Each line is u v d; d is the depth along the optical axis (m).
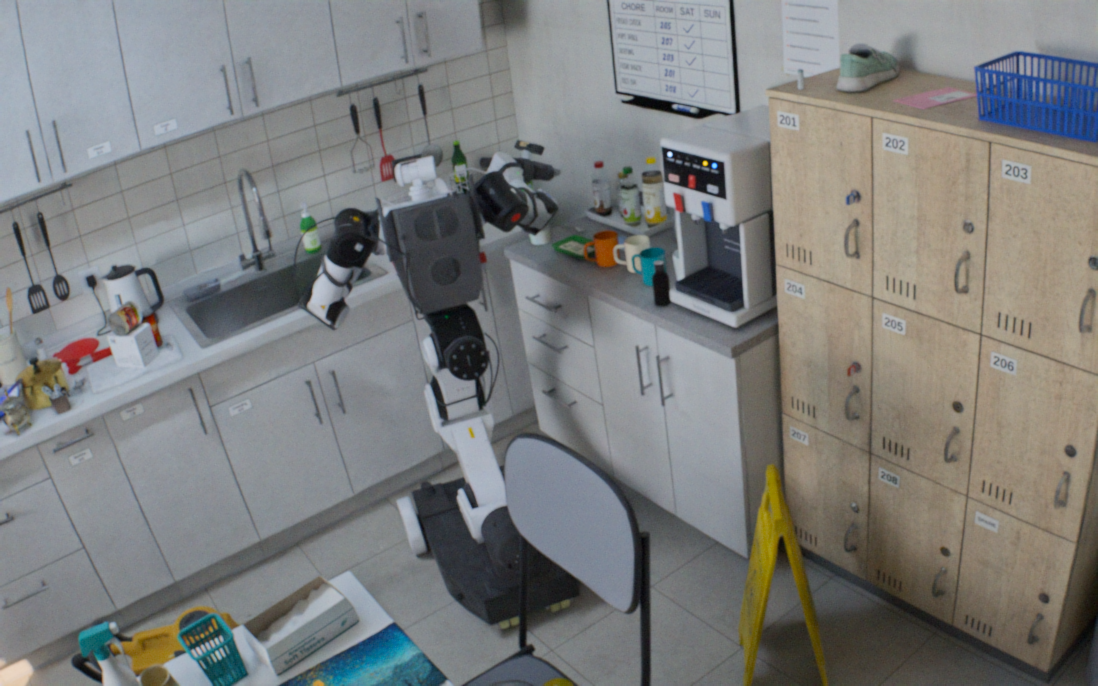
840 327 2.469
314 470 3.063
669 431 2.932
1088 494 2.081
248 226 3.139
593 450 3.337
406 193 3.708
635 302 2.825
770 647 2.652
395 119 3.584
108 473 2.492
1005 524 2.275
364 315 3.078
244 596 2.857
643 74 3.278
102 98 2.442
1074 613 2.323
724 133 2.593
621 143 3.519
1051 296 1.971
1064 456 2.078
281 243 3.343
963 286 2.132
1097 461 2.055
